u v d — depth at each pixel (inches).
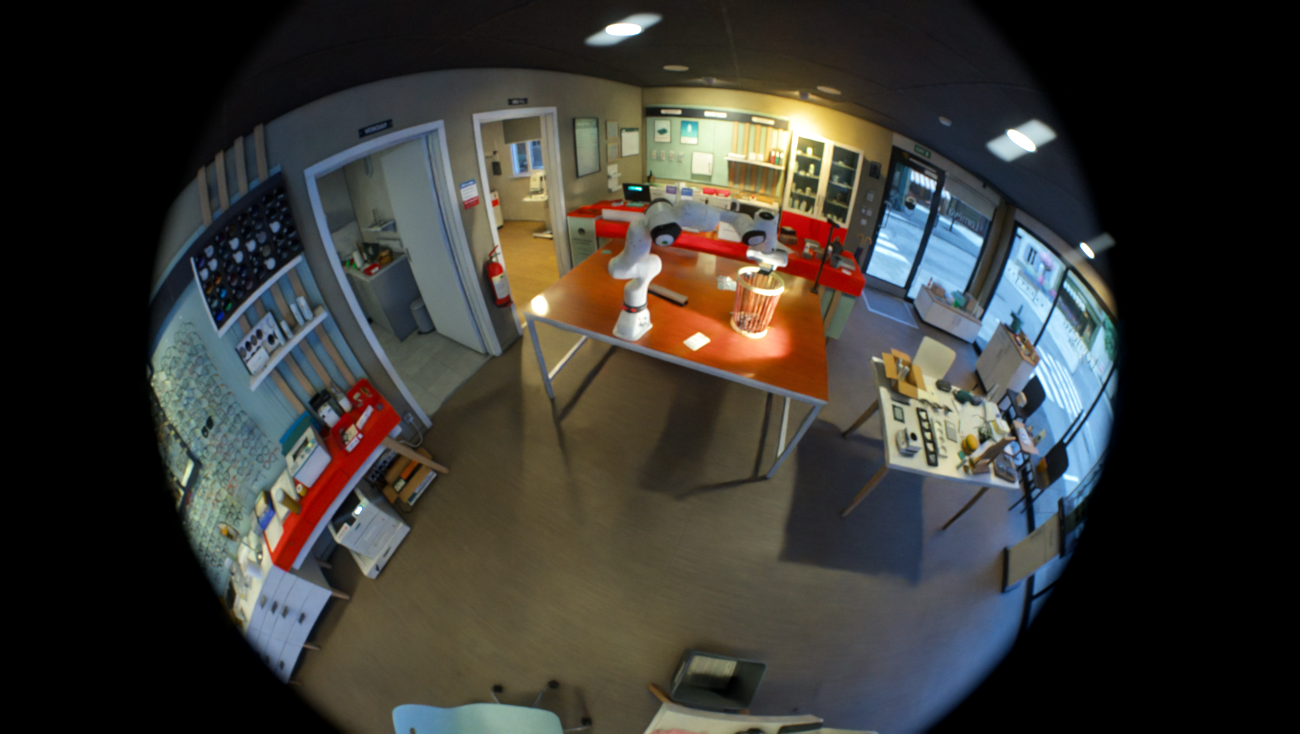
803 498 62.87
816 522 57.16
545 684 30.46
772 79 75.70
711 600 46.68
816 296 73.41
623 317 60.12
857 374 94.63
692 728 12.65
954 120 28.16
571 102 94.20
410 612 36.51
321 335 40.90
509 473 71.04
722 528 59.82
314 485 31.33
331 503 33.51
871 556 45.87
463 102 55.93
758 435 79.11
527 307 69.82
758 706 23.49
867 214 123.91
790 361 54.47
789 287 76.57
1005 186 38.88
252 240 17.92
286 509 23.49
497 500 64.80
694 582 50.37
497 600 45.07
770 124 120.19
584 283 77.67
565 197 114.88
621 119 130.28
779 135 122.04
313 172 28.18
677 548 56.92
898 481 59.81
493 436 79.65
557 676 32.51
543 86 78.08
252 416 22.78
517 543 56.73
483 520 60.15
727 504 64.44
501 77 61.77
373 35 13.31
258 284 21.39
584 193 125.93
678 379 96.60
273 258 23.88
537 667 33.66
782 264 50.18
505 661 33.45
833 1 13.61
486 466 72.04
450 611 40.19
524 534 58.68
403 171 65.06
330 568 35.35
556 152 98.90
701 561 54.08
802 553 51.78
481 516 60.89
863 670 21.60
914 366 51.83
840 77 47.14
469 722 11.77
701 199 150.64
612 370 100.12
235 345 18.46
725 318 65.25
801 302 70.81
